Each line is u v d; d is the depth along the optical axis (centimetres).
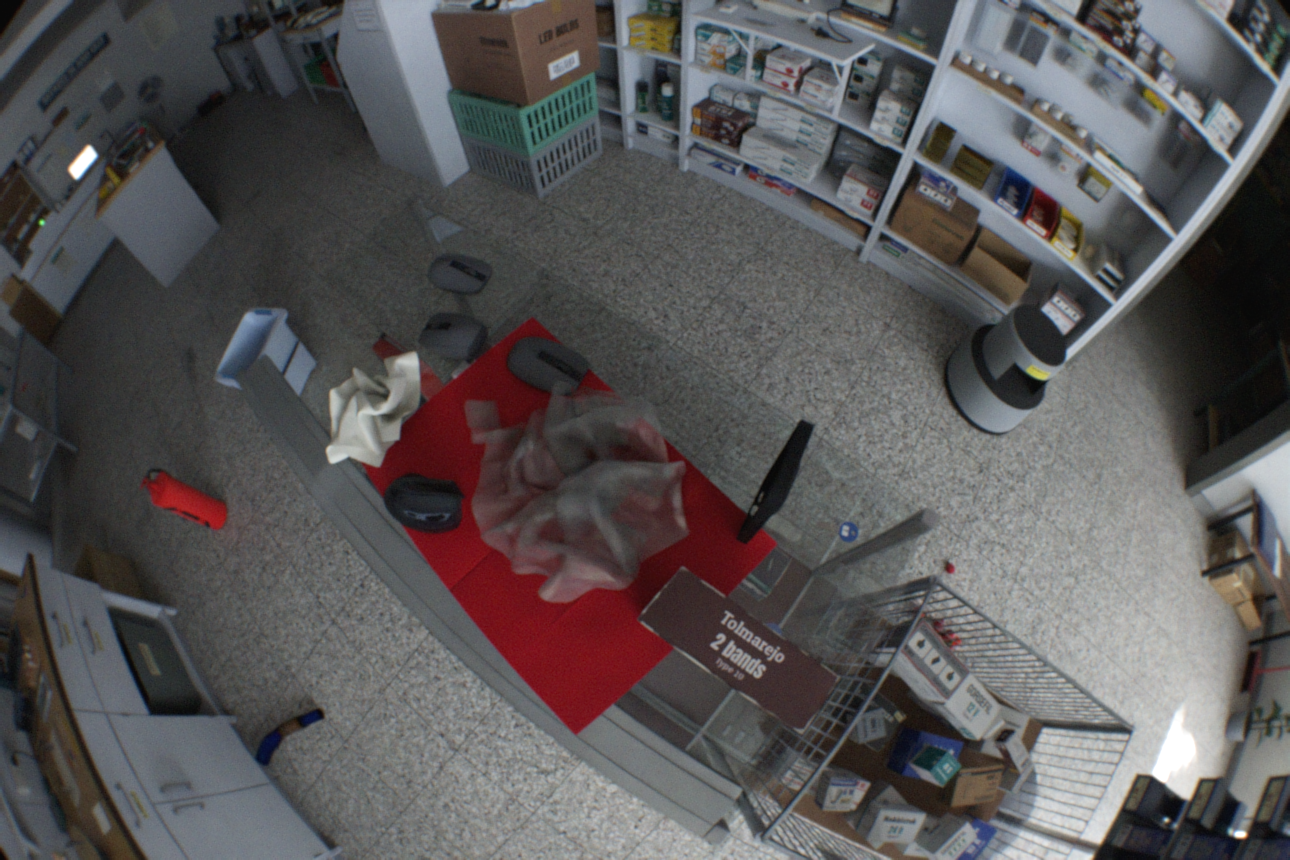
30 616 47.7
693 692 89.8
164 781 61.3
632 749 45.0
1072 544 140.8
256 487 154.9
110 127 226.1
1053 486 150.0
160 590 135.8
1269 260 140.6
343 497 55.7
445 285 64.6
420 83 159.1
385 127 193.0
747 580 89.7
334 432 55.9
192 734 88.8
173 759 71.8
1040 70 87.9
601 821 114.8
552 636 49.0
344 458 56.2
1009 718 73.8
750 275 185.5
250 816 81.6
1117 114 77.2
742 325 176.3
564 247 192.8
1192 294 200.6
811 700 36.3
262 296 193.8
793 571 98.6
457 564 51.9
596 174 211.6
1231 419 129.3
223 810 73.7
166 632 120.3
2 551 83.3
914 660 67.2
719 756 97.5
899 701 83.0
